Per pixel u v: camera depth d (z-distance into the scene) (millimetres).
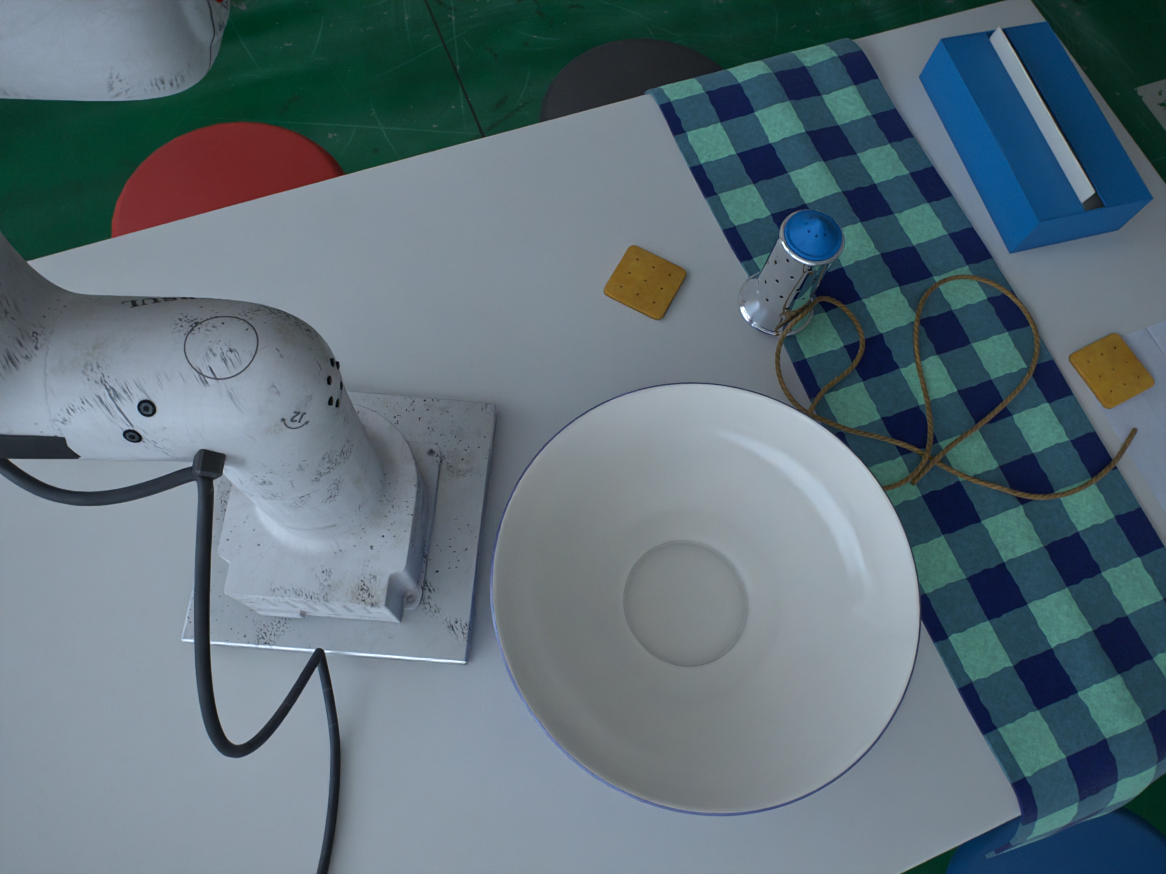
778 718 584
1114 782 627
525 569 593
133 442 383
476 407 677
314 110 1697
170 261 725
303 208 752
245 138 1125
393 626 612
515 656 546
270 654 616
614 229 765
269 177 1104
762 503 645
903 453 701
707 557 654
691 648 629
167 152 1109
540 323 726
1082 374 738
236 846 570
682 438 642
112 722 593
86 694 598
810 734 568
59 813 570
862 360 729
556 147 793
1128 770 626
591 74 1201
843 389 719
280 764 590
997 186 778
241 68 1723
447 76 1750
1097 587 670
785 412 610
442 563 631
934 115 837
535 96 1746
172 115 1671
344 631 609
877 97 833
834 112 825
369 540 558
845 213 779
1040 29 820
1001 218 783
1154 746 628
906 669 548
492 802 590
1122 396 732
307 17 1782
